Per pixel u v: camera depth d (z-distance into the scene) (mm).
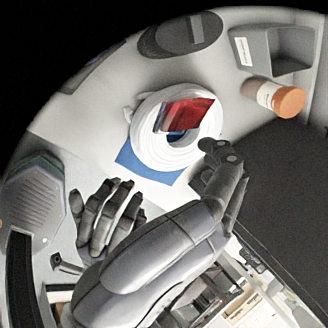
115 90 61
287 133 336
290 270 340
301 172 335
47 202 274
